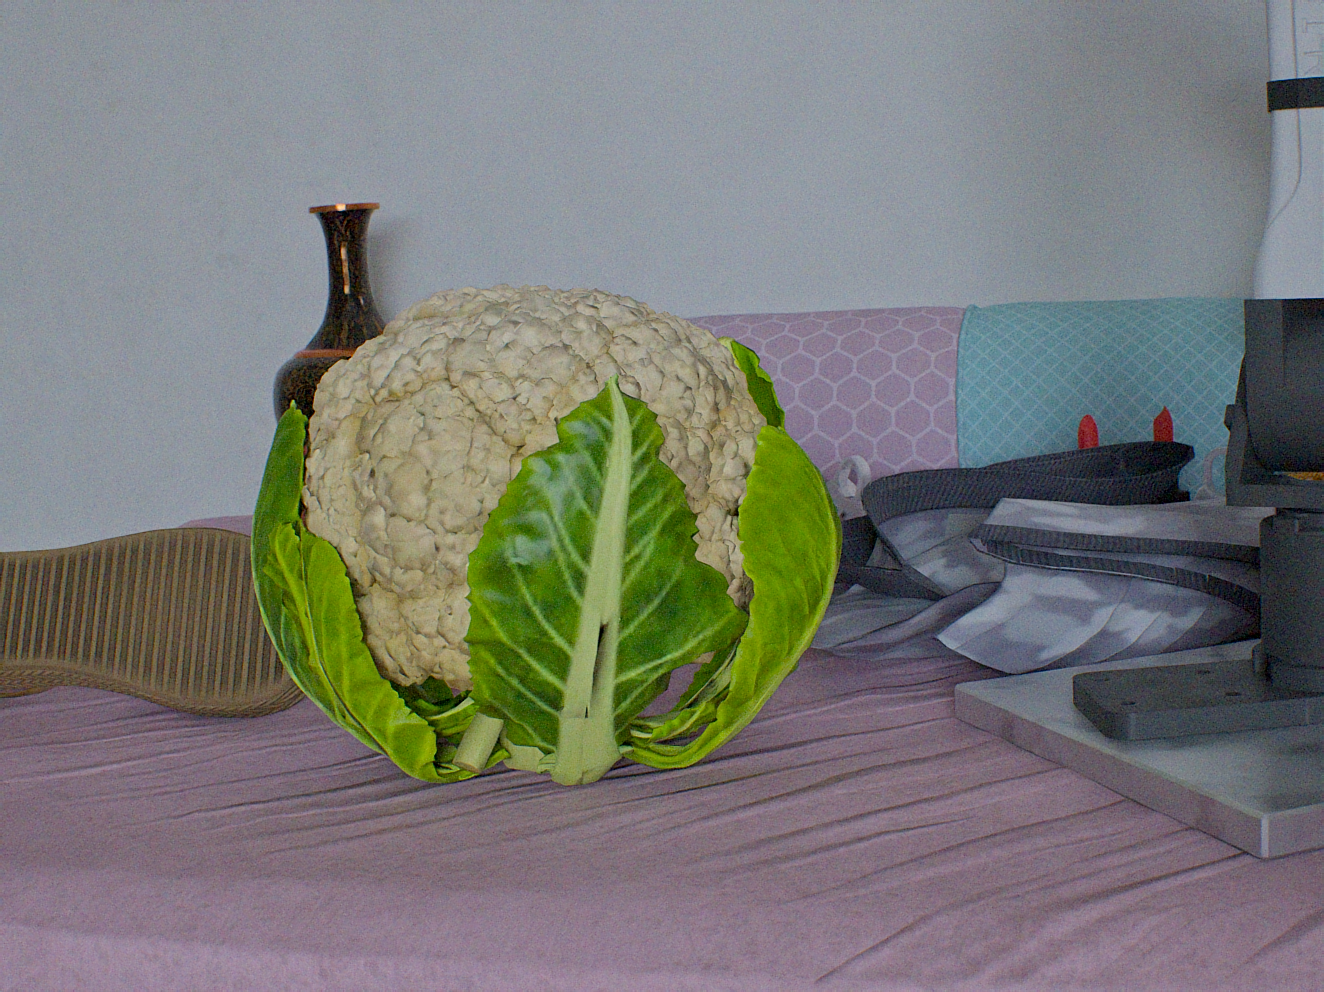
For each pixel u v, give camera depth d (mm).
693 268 1572
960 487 1025
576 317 716
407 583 707
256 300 1687
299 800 754
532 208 1604
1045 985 547
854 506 1256
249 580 895
